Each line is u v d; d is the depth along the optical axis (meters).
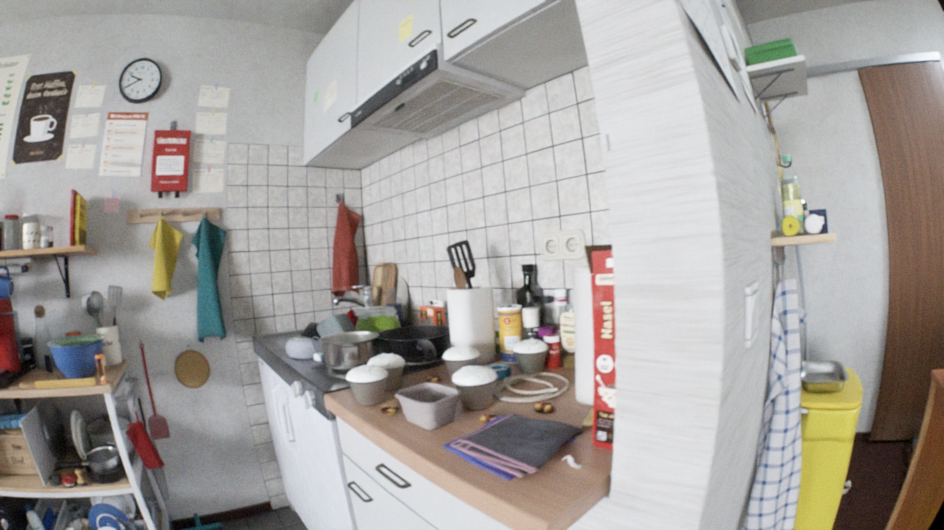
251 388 1.556
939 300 0.858
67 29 0.909
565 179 1.046
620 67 0.394
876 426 1.109
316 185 1.824
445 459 0.520
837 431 0.649
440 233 1.487
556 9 0.691
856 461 1.065
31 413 0.673
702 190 0.338
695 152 0.340
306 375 0.968
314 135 1.651
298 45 1.748
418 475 0.567
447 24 0.899
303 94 1.777
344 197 1.923
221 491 1.380
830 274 1.450
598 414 0.509
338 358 0.964
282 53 1.693
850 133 1.280
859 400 0.628
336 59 1.461
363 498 0.718
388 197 1.775
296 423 1.105
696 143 0.338
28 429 0.612
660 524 0.363
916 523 0.260
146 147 1.277
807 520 0.680
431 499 0.544
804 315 0.718
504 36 0.804
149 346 1.265
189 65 1.382
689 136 0.343
